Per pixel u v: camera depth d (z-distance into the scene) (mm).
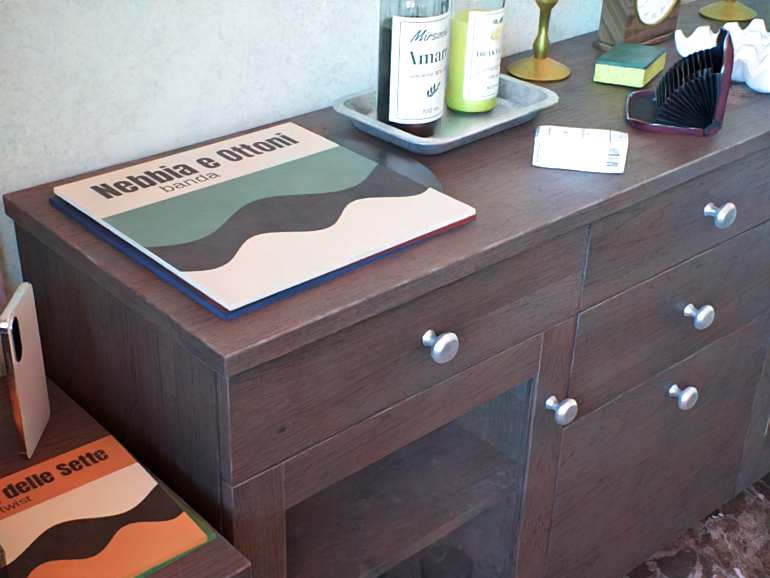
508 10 1663
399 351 1132
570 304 1314
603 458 1524
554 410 1386
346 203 1182
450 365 1201
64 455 1090
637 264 1379
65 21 1204
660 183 1315
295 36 1415
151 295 1039
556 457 1436
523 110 1398
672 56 1685
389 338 1112
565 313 1314
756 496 2093
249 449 1039
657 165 1332
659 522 1727
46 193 1222
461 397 1240
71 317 1203
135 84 1289
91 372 1211
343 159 1284
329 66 1472
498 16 1399
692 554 1954
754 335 1686
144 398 1127
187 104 1346
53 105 1232
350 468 1155
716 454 1769
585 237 1278
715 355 1627
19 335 1047
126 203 1167
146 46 1279
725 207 1412
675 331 1516
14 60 1184
